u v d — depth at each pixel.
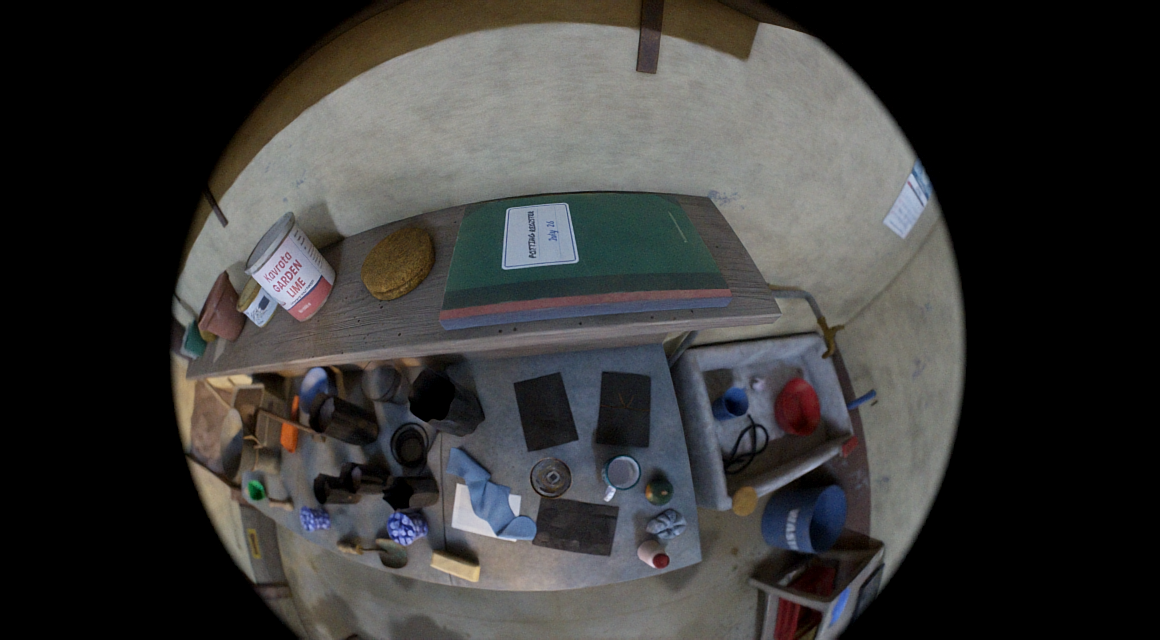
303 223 0.277
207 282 0.206
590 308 0.242
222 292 0.181
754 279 0.282
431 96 0.192
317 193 0.245
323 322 0.257
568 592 1.025
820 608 0.327
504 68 0.181
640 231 0.287
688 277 0.255
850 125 0.146
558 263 0.262
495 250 0.272
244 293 0.214
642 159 0.312
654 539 0.547
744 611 0.829
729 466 0.813
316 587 0.743
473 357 0.757
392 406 0.707
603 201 0.315
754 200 0.364
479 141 0.266
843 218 0.354
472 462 0.631
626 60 0.179
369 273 0.248
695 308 0.259
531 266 0.260
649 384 0.735
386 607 0.842
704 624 0.838
